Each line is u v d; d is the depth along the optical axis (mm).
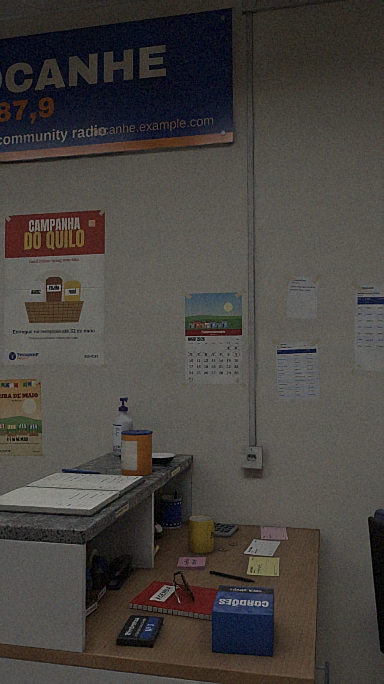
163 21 2207
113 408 2209
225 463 2109
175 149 2201
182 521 2110
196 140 2159
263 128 2132
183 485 2115
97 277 2245
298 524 2044
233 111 2159
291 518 2050
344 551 2007
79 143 2260
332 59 2089
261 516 2073
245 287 2121
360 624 1985
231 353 2120
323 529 2025
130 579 1554
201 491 2123
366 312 2024
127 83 2228
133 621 1265
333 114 2080
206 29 2169
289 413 2067
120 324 2218
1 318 2327
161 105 2194
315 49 2104
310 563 1674
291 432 2063
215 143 2146
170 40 2198
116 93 2236
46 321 2283
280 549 1800
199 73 2168
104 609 1365
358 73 2067
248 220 2117
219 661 1126
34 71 2316
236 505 2093
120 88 2233
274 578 1558
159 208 2205
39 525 1203
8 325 2317
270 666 1107
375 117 2048
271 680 1079
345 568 2004
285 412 2071
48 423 2264
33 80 2315
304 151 2096
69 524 1210
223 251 2144
